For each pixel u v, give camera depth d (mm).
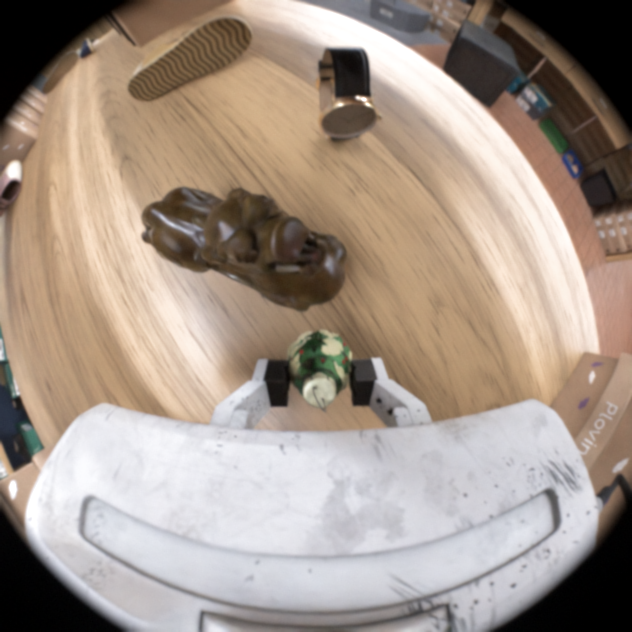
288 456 58
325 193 137
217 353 144
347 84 72
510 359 139
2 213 137
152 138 137
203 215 76
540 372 139
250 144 136
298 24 125
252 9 122
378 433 65
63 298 146
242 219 65
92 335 147
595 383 101
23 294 149
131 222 141
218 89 134
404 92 130
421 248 138
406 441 60
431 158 134
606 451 52
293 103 134
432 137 133
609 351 898
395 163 135
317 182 137
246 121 135
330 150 136
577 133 666
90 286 145
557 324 137
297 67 131
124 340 146
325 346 107
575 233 874
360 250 139
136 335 145
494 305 138
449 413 142
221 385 145
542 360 138
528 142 852
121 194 140
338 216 138
